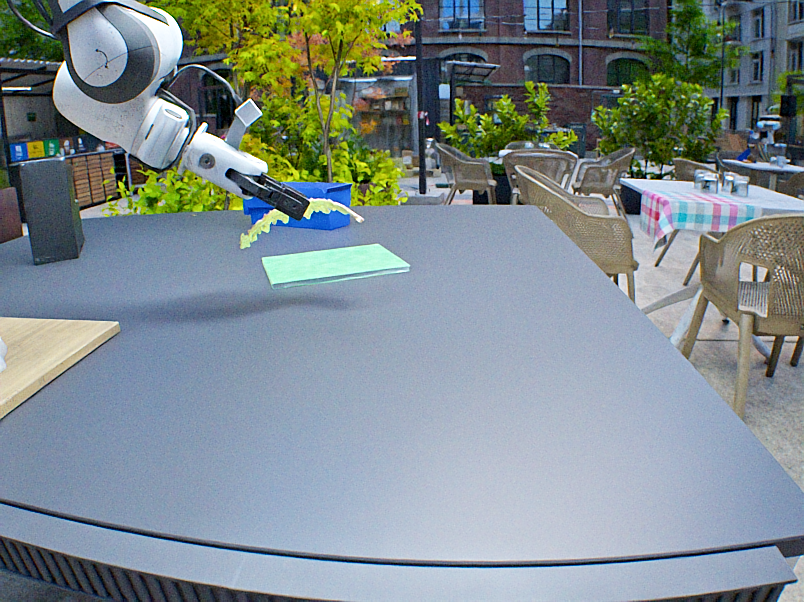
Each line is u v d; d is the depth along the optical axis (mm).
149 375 505
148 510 312
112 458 365
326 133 2082
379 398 461
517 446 383
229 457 375
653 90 5215
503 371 504
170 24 532
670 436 378
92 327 597
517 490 334
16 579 999
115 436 395
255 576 267
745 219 1717
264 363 533
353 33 2093
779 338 1804
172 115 535
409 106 14393
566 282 771
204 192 2317
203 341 590
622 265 2049
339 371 514
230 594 263
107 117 539
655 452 360
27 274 918
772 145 4287
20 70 6514
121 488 331
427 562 277
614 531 288
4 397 420
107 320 660
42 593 974
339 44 1923
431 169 9484
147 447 382
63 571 277
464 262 893
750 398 1754
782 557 246
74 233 1015
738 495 302
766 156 8200
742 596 235
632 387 458
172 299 742
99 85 448
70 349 531
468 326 618
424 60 10566
